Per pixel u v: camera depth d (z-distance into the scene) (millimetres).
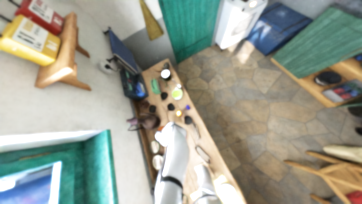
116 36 1017
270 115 1311
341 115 1133
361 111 1037
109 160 406
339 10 804
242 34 1580
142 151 675
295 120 1227
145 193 530
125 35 1128
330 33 893
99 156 422
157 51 1516
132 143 617
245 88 1506
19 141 262
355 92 1011
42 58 306
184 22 1281
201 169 554
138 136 712
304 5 1204
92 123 435
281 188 1068
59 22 406
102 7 854
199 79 1762
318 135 1128
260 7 1237
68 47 339
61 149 383
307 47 1071
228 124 1404
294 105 1278
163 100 845
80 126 385
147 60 1593
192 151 657
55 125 318
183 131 351
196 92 1694
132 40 1210
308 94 1278
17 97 271
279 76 1439
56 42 350
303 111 1234
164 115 796
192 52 1878
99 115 488
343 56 871
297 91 1321
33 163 298
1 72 266
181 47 1647
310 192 1005
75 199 356
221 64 1747
